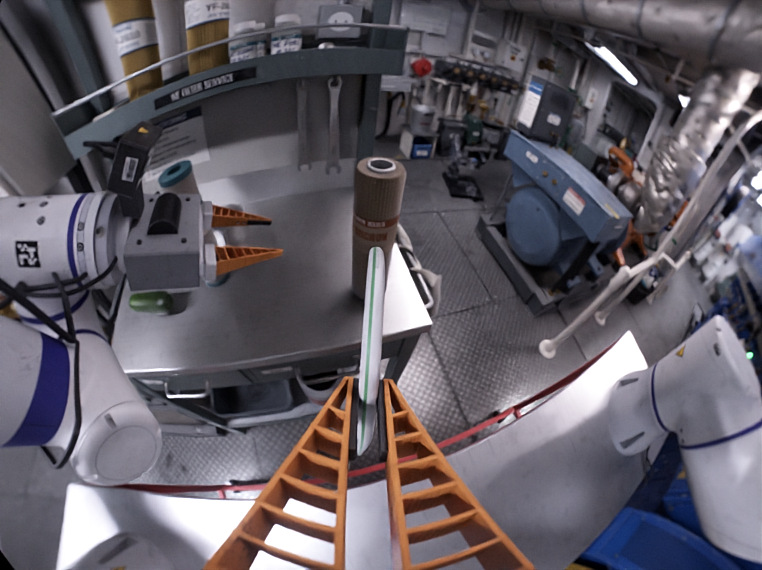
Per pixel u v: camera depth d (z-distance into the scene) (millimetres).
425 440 62
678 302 1946
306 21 327
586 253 1228
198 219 215
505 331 1468
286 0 266
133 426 102
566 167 1133
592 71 2218
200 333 385
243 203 620
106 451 70
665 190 925
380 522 237
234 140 479
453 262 1768
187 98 262
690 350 199
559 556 166
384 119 2887
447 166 2681
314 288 482
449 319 1482
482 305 1578
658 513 323
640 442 248
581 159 1595
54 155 153
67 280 92
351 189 696
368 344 79
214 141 456
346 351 478
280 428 994
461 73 2093
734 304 910
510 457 307
